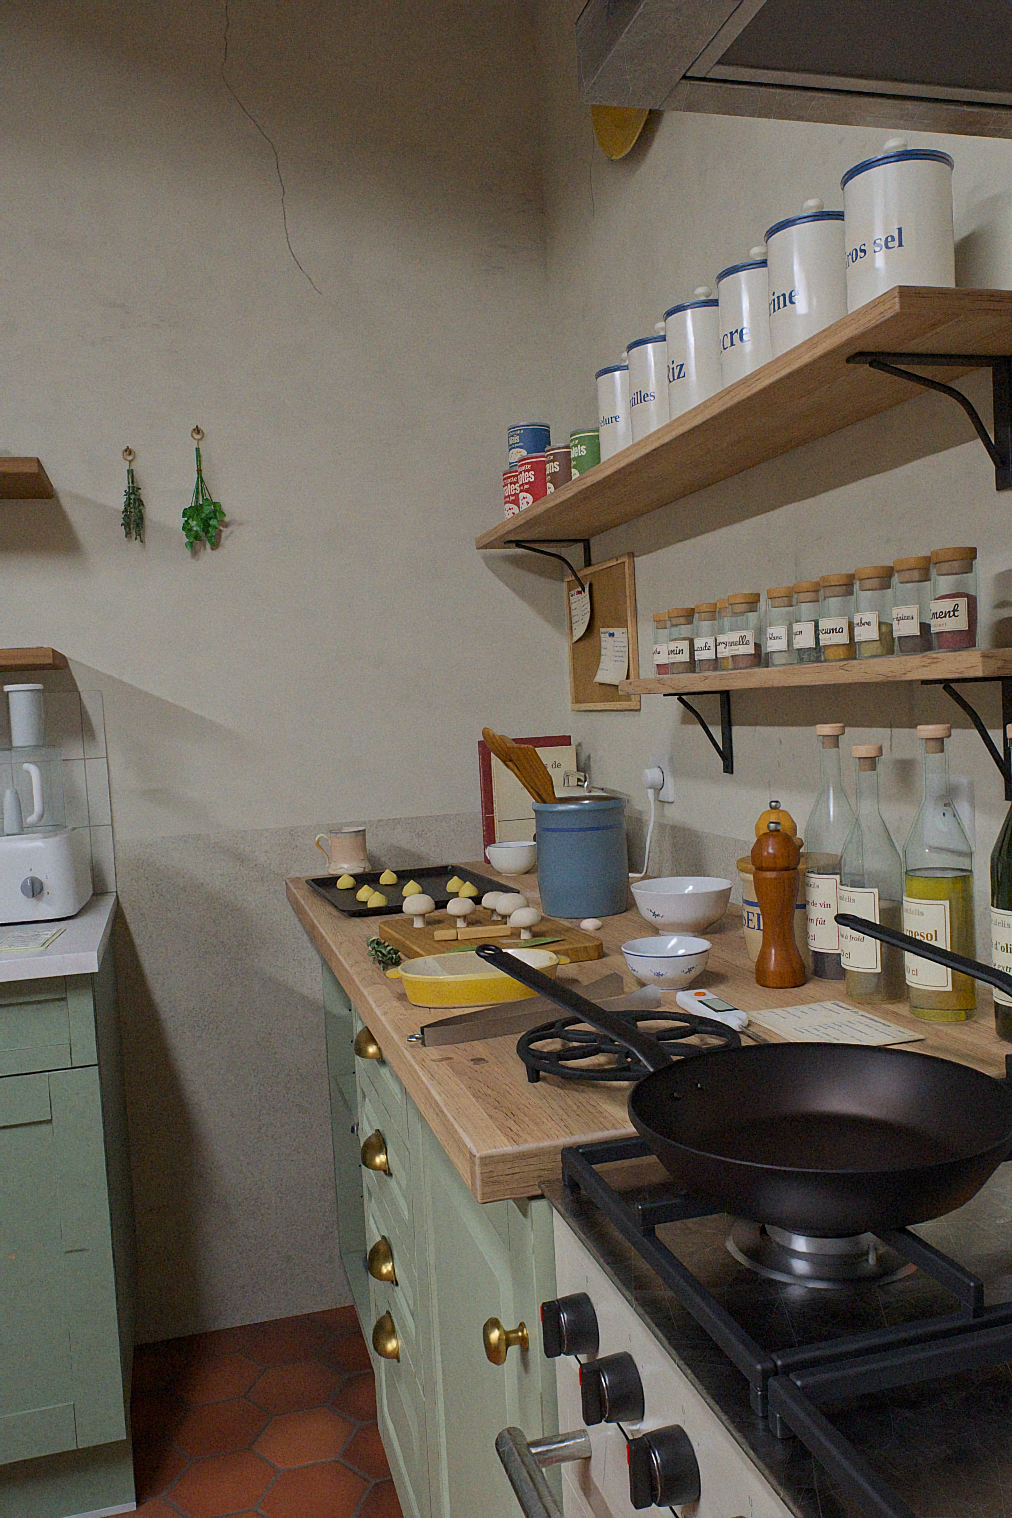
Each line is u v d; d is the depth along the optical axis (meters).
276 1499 1.884
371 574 2.434
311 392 2.387
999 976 0.905
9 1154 1.754
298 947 2.426
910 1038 1.088
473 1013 1.208
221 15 2.311
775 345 1.290
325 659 2.416
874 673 1.208
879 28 0.793
